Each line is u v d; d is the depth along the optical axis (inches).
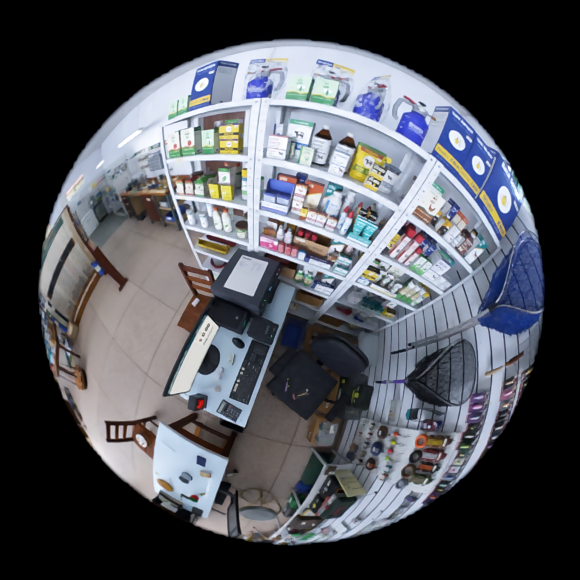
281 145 19.06
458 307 25.67
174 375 20.63
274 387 42.66
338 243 39.48
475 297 20.07
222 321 36.22
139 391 41.62
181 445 20.80
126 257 75.18
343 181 21.23
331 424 48.69
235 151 20.97
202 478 15.59
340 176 21.21
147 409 38.51
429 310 37.27
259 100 10.88
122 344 49.39
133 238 84.95
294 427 51.84
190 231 96.92
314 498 19.60
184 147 19.50
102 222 88.63
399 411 30.89
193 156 21.22
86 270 43.32
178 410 44.63
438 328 31.30
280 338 71.89
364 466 25.29
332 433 46.96
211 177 31.31
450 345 22.41
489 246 15.09
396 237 26.90
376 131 16.52
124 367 44.01
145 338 56.15
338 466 29.93
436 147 8.83
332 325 73.31
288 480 35.25
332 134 43.98
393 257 31.36
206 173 31.89
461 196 16.59
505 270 8.35
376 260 36.44
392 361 46.25
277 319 45.59
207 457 21.15
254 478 33.73
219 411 29.05
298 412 39.59
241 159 21.74
